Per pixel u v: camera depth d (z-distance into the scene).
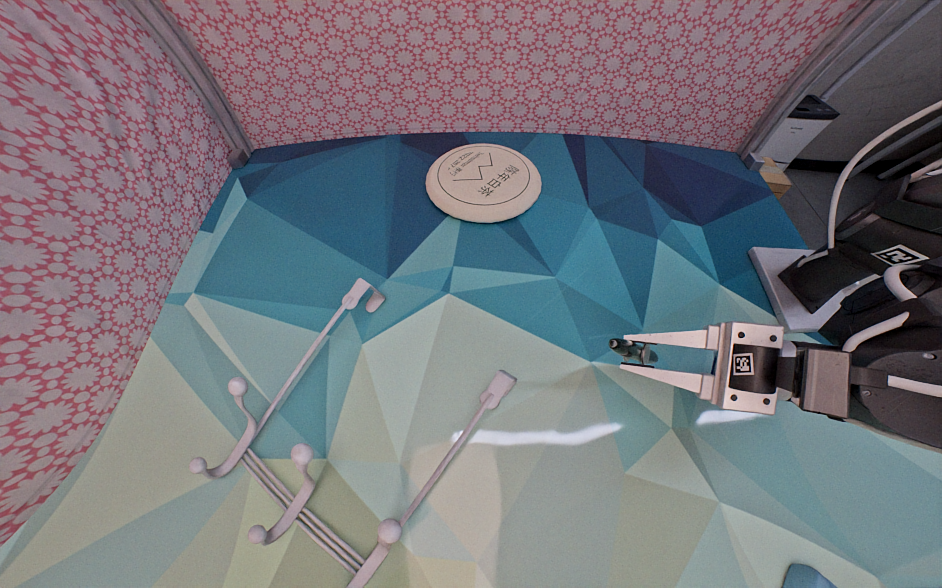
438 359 0.392
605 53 0.469
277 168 0.566
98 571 0.273
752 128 0.565
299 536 0.291
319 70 0.480
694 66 0.471
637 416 0.359
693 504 0.308
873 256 0.333
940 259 0.207
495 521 0.307
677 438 0.345
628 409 0.363
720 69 0.470
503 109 0.569
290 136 0.588
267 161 0.579
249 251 0.470
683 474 0.325
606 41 0.451
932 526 0.300
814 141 1.773
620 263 0.463
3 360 0.275
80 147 0.319
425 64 0.490
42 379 0.293
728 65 0.463
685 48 0.447
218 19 0.394
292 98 0.518
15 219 0.281
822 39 0.431
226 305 0.423
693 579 0.272
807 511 0.299
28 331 0.285
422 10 0.412
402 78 0.509
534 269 0.456
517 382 0.380
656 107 0.550
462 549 0.293
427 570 0.282
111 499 0.299
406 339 0.404
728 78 0.482
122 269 0.358
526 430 0.353
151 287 0.401
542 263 0.461
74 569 0.275
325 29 0.422
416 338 0.405
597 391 0.374
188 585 0.265
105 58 0.345
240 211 0.513
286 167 0.567
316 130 0.584
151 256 0.400
